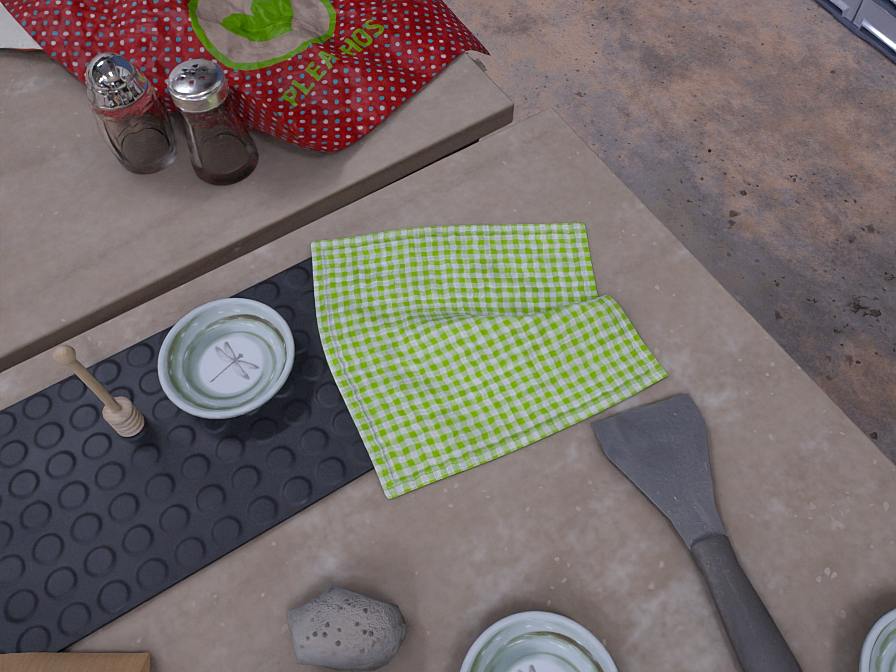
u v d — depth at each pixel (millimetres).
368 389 569
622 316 592
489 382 574
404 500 534
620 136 1696
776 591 501
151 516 526
